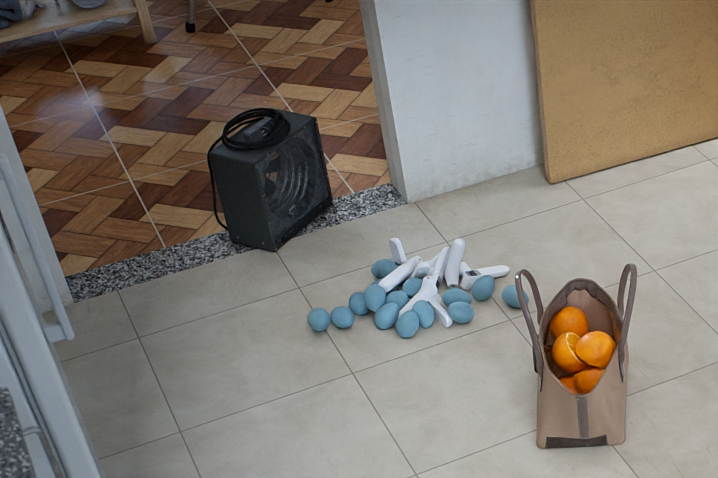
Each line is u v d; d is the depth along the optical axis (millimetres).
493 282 3758
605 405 3190
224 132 3879
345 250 3987
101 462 3306
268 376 3544
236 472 3264
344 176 4312
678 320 3678
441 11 3871
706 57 4217
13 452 2004
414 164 4108
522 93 4154
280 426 3389
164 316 3761
